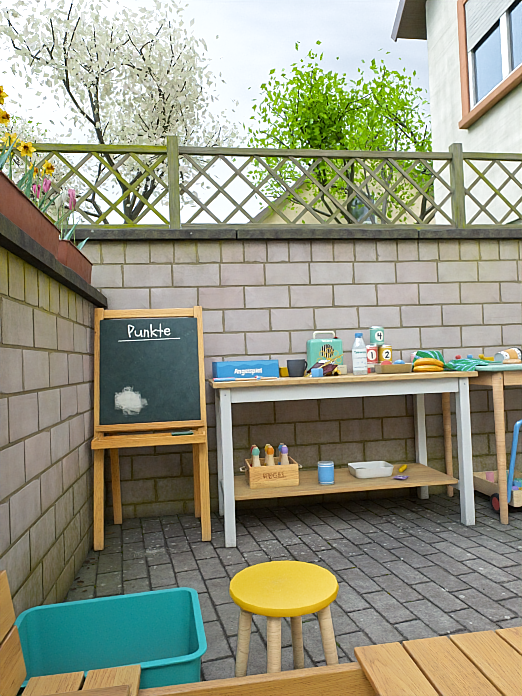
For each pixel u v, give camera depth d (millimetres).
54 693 832
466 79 5711
